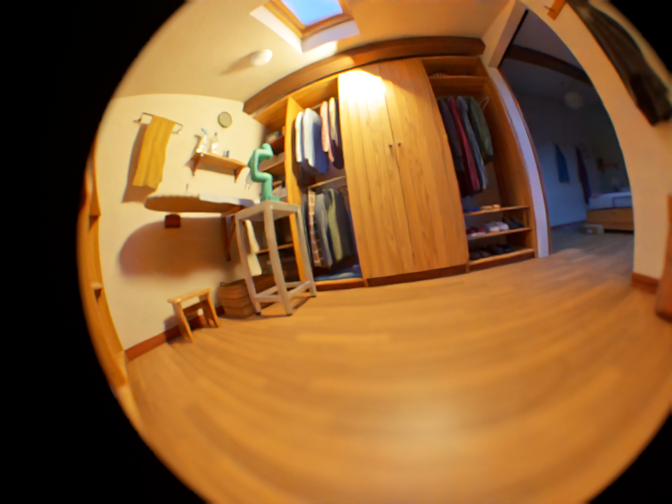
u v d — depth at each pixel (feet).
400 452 0.654
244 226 4.667
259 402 0.973
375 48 3.397
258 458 0.379
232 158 3.722
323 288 4.920
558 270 2.945
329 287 4.897
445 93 4.874
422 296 3.501
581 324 1.259
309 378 1.458
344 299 3.999
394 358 1.764
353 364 1.717
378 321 2.730
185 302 2.159
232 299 3.016
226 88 2.545
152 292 1.263
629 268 1.570
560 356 1.037
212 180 3.291
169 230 1.933
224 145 3.550
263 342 2.143
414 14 2.122
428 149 4.180
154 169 1.180
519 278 3.221
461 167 4.431
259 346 2.011
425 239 4.376
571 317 1.466
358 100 4.164
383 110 4.142
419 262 4.439
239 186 4.440
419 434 0.792
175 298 1.660
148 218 1.289
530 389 0.884
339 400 1.177
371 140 4.257
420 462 0.557
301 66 3.557
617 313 1.001
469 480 0.348
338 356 1.878
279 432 0.705
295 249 4.791
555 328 1.440
